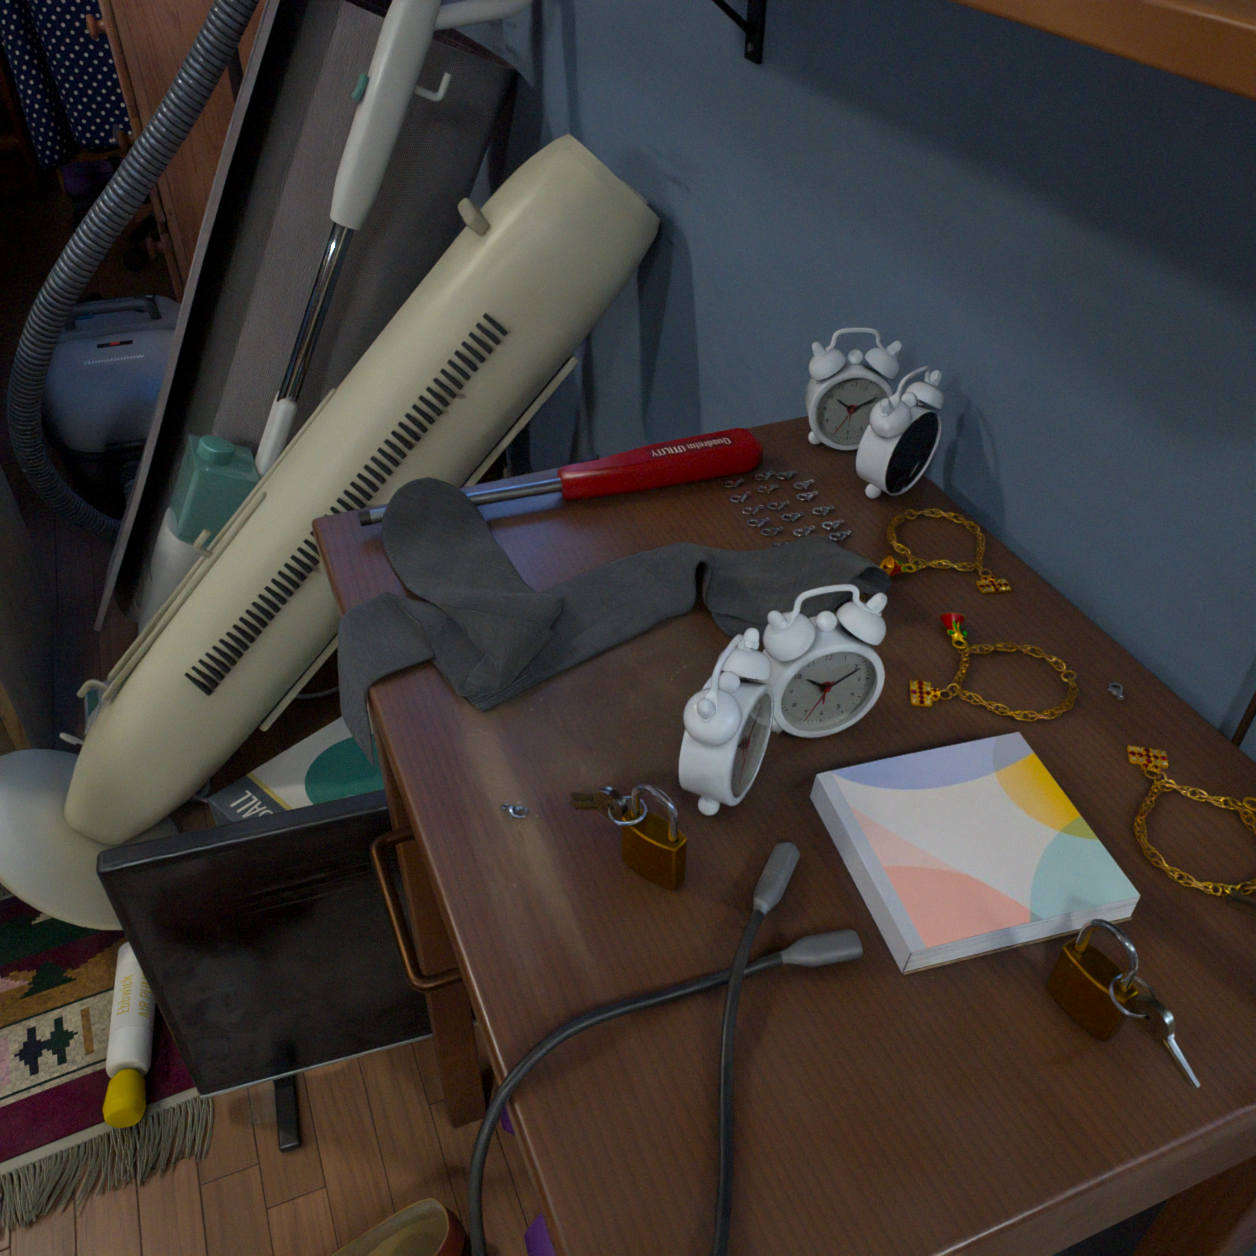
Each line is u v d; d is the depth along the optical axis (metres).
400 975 1.112
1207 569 0.581
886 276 0.783
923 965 0.466
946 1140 0.412
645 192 1.135
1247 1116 0.422
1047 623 0.643
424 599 0.660
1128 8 0.338
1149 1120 0.418
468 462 1.132
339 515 0.728
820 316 0.877
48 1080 1.181
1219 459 0.557
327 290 1.298
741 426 1.057
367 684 0.602
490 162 1.625
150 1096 1.170
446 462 1.117
